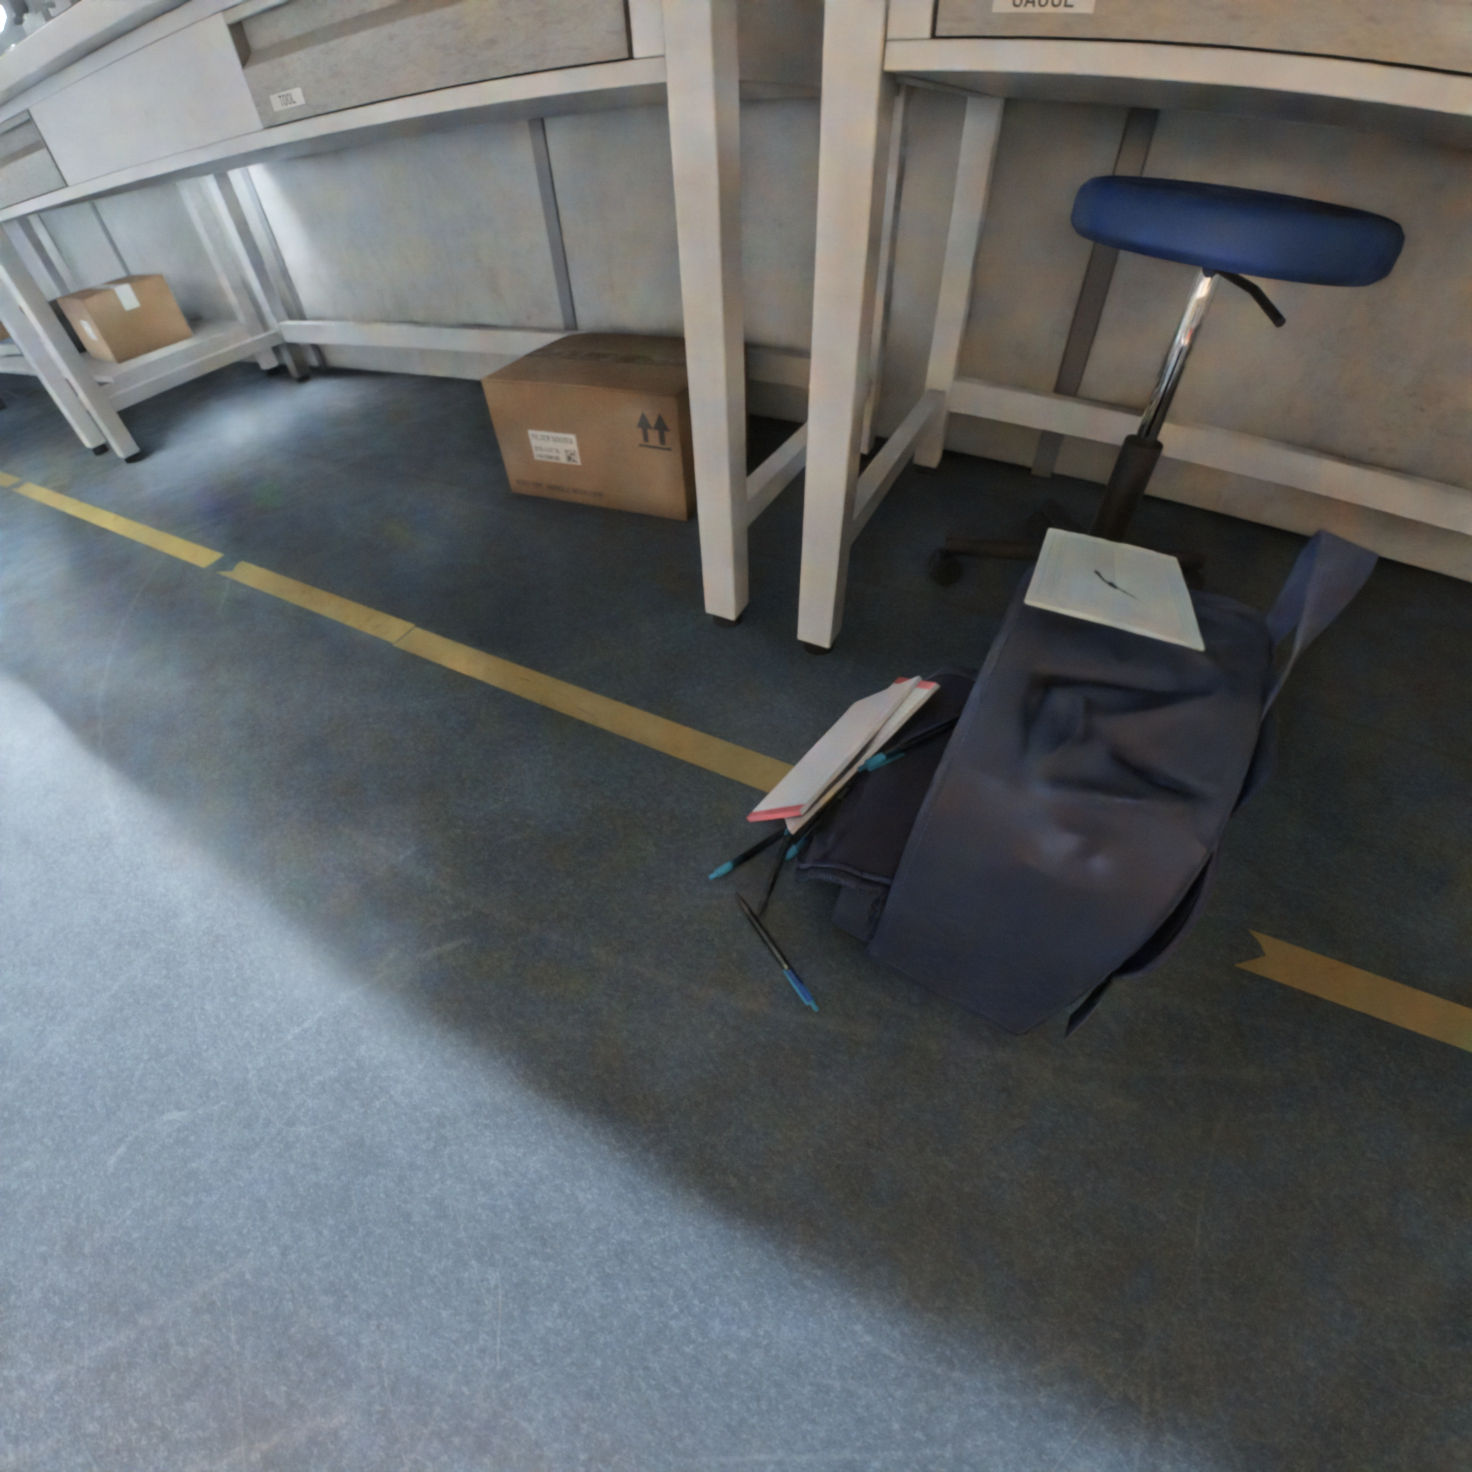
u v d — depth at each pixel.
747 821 0.711
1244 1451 0.333
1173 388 0.683
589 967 0.600
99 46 0.675
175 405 1.958
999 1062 0.525
